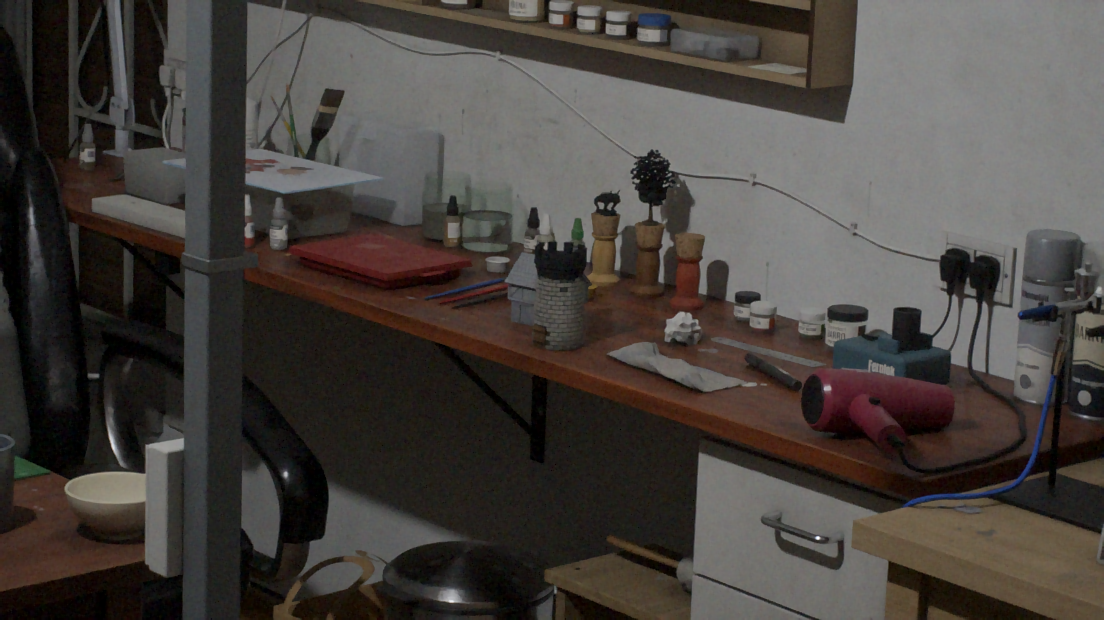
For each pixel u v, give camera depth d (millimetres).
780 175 3763
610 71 3993
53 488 3113
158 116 5316
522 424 4181
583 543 4168
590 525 4150
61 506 3050
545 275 3545
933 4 3523
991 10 3453
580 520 4166
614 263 3934
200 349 2586
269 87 4630
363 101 4441
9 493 2950
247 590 3837
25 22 5599
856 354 3428
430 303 3784
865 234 3654
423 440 4432
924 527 2891
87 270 5580
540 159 4133
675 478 3996
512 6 4030
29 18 5596
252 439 3856
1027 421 3308
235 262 2577
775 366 3459
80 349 4120
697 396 3364
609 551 4125
